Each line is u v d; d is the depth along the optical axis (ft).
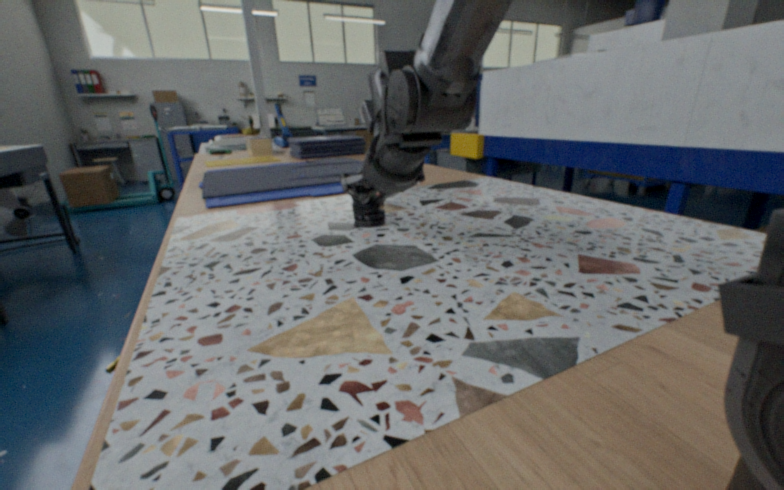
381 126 1.374
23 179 7.886
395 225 2.213
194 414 0.843
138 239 10.749
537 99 7.685
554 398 0.858
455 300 1.312
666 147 5.657
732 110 4.866
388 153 1.330
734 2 12.136
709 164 5.202
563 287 1.380
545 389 0.886
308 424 0.805
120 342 5.744
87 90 19.014
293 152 6.298
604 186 15.723
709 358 0.975
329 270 1.602
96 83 19.082
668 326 1.121
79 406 4.471
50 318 6.527
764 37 4.468
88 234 11.399
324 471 0.698
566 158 7.311
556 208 2.466
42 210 9.809
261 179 3.803
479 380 0.919
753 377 0.326
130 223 12.477
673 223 2.075
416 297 1.343
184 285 1.504
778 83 4.432
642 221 2.129
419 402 0.856
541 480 0.670
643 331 1.096
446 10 0.824
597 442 0.742
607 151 6.520
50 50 18.563
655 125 5.740
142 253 9.595
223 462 0.723
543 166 21.680
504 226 2.124
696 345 1.029
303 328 1.171
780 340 0.299
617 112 6.235
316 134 18.828
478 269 1.561
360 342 1.089
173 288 1.481
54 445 3.939
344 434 0.777
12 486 3.506
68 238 9.612
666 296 1.290
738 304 0.325
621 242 1.814
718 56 4.894
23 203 10.035
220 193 3.156
